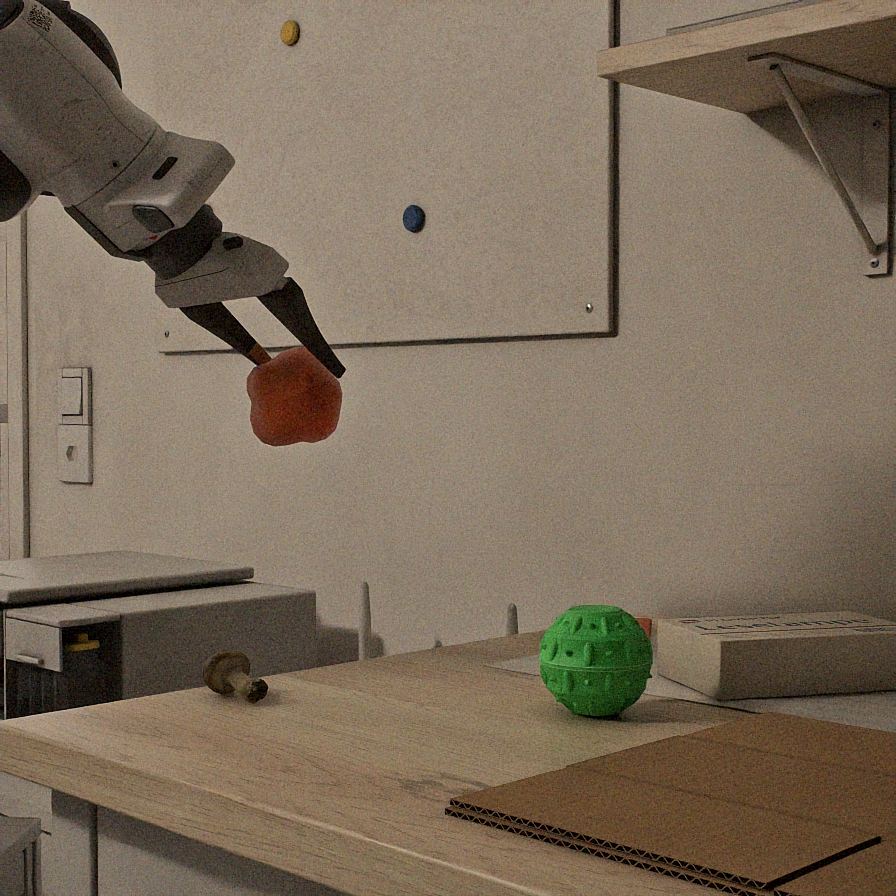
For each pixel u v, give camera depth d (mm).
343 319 1765
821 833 676
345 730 924
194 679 1584
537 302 1546
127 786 841
